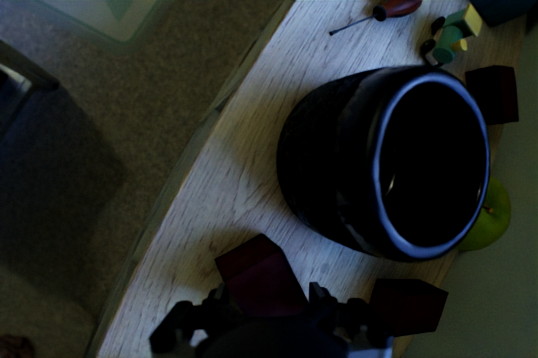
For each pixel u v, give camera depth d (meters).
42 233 0.721
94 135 0.750
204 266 0.256
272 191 0.270
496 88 0.304
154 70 0.785
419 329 0.287
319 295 0.211
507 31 0.380
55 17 0.667
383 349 0.142
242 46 0.858
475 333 0.300
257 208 0.267
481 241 0.256
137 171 0.798
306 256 0.287
